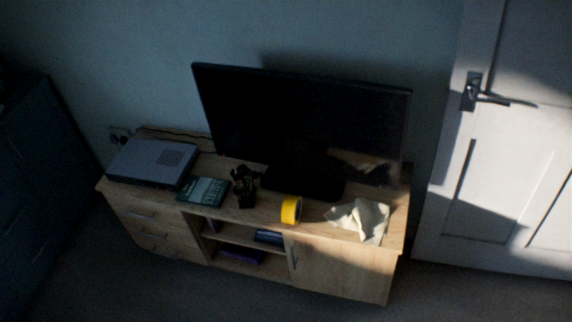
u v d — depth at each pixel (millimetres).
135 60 1598
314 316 1707
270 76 1205
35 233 1798
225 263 1844
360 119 1211
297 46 1346
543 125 1128
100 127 2030
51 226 1910
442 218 1584
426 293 1734
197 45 1457
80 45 1617
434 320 1638
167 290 1840
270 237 1628
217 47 1440
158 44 1502
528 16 922
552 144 1166
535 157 1241
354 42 1274
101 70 1700
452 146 1301
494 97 1118
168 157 1620
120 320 1731
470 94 1088
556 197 1337
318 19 1248
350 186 1505
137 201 1590
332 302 1748
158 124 1867
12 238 1645
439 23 1138
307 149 1387
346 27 1242
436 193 1488
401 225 1363
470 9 952
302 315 1715
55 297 1820
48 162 1856
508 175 1335
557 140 1148
